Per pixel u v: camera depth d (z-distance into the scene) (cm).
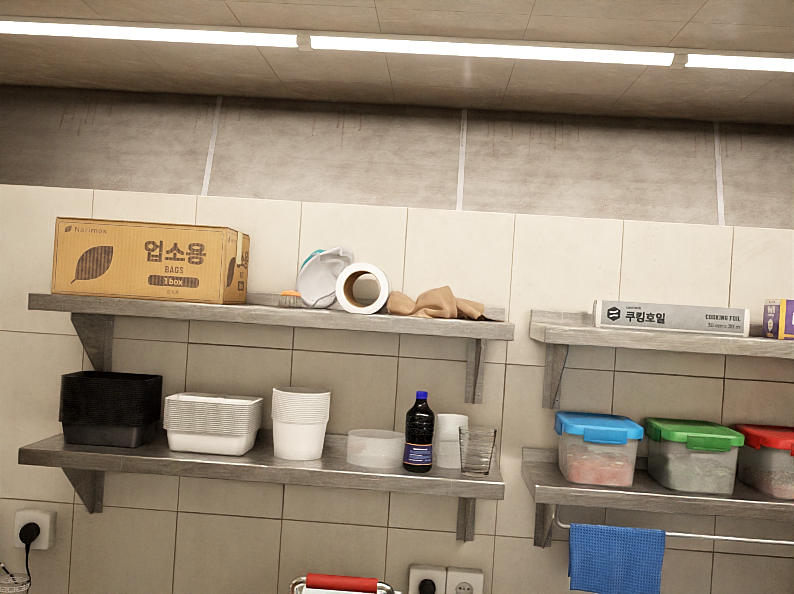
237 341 205.2
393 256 203.5
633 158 367.3
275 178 368.4
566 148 369.7
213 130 376.8
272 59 318.0
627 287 200.8
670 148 368.4
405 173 367.7
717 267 199.8
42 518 203.1
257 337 205.0
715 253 199.8
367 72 327.9
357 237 203.9
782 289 199.1
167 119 379.4
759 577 199.2
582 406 201.2
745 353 172.0
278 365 204.7
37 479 207.5
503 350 202.2
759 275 199.3
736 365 199.5
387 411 203.4
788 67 273.9
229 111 379.9
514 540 201.9
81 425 185.3
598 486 176.7
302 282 197.7
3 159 374.8
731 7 235.7
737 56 272.8
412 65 314.2
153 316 177.8
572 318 200.2
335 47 282.1
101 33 284.5
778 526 199.0
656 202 360.2
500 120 375.0
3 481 207.9
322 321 176.1
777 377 199.1
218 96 382.5
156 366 206.2
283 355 204.7
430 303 177.7
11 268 207.9
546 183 364.4
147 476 206.2
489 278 202.4
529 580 201.7
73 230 180.0
